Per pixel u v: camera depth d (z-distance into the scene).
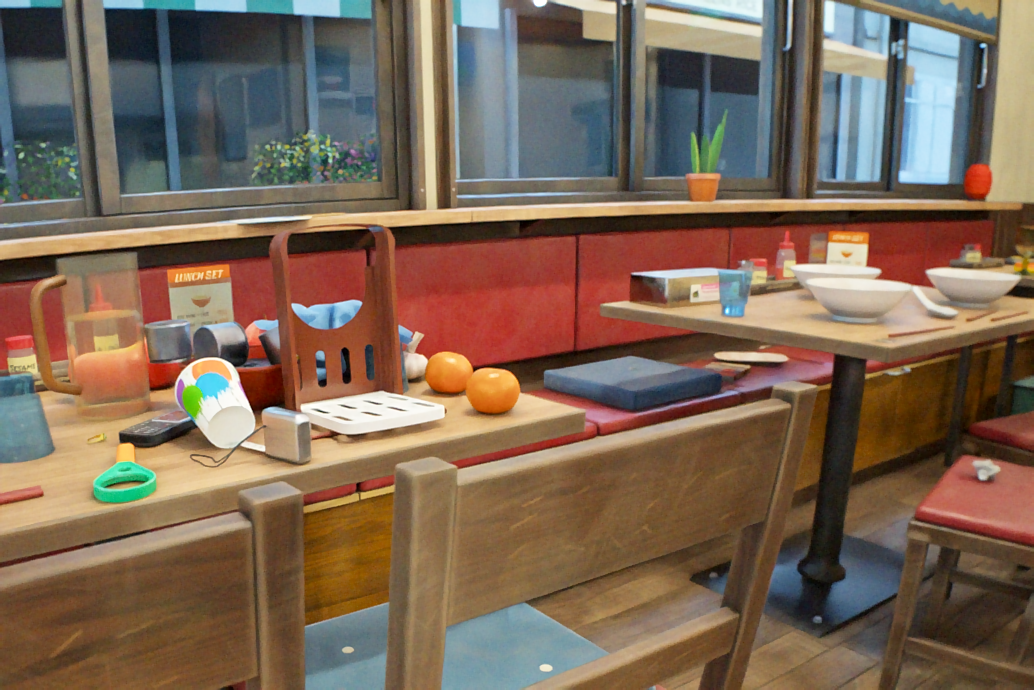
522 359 2.324
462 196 2.207
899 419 2.688
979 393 2.972
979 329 1.495
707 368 2.400
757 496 0.688
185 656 0.481
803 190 2.826
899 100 3.074
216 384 0.924
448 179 2.095
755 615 0.758
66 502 0.781
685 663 0.735
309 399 1.065
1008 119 3.494
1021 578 1.967
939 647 1.349
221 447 0.922
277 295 1.002
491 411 1.003
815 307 1.793
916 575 1.348
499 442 0.960
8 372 1.310
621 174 2.488
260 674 0.515
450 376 1.097
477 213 1.989
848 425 1.907
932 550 2.164
